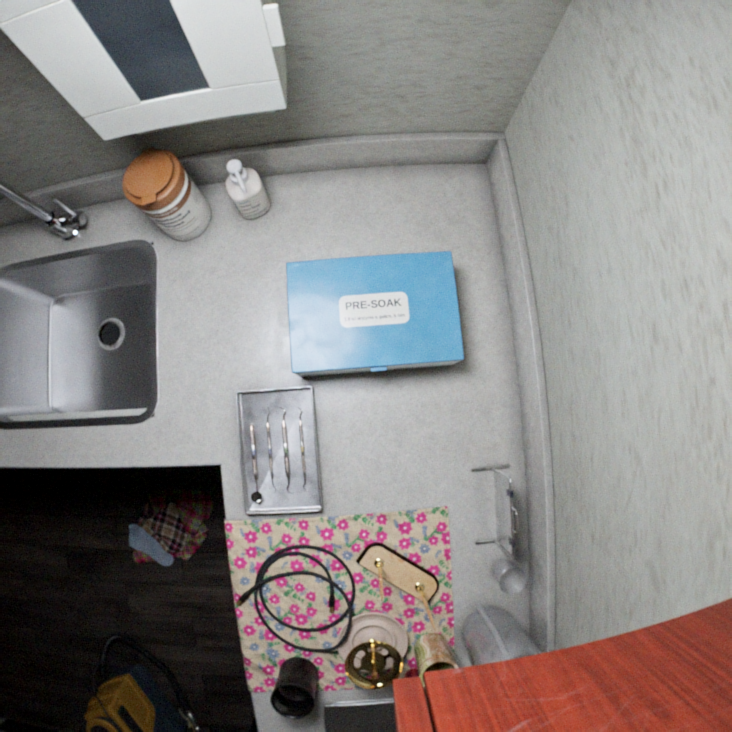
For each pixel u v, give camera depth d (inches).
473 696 7.99
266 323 33.62
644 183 16.06
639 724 5.92
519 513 32.19
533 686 7.97
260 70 18.30
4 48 16.32
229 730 62.79
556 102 22.26
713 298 13.04
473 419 32.92
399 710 7.90
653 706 6.28
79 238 34.41
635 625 17.84
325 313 29.69
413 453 32.67
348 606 30.60
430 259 30.08
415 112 28.61
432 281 29.93
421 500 32.32
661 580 16.19
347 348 29.46
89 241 34.37
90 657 63.89
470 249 34.23
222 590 65.64
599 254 20.76
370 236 34.31
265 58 17.53
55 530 66.31
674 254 14.93
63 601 64.96
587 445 23.69
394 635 30.32
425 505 32.28
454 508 32.25
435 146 32.14
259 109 21.33
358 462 32.60
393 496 32.35
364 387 33.15
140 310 41.99
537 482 29.96
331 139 31.03
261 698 30.57
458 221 34.47
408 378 33.22
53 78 15.70
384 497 32.34
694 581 13.97
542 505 29.06
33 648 63.76
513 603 31.45
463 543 31.98
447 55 22.77
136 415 32.86
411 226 34.41
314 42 21.20
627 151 16.77
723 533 12.63
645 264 16.97
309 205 34.58
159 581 65.67
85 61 15.29
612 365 20.60
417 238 34.31
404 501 32.31
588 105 19.05
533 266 29.68
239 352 33.40
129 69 17.86
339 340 29.52
